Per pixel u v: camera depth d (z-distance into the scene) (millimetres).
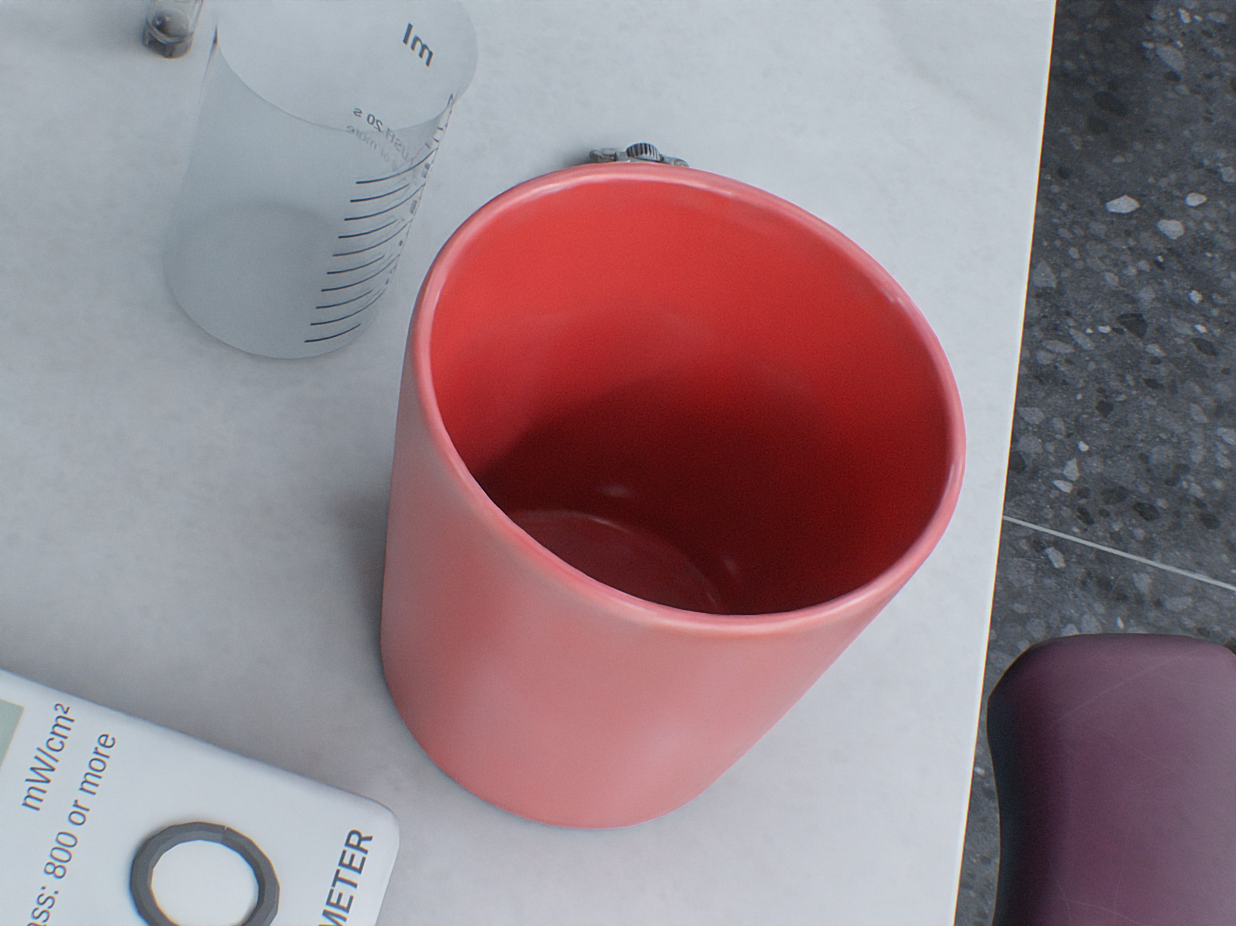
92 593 656
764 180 777
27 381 684
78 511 667
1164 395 2049
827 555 651
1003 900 806
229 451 687
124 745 610
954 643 707
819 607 578
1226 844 804
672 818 660
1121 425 2023
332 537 680
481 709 618
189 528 672
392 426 702
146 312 704
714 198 637
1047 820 804
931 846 673
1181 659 837
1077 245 2111
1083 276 2095
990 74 822
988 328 767
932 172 794
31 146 723
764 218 638
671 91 787
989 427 748
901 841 671
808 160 785
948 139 803
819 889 659
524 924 636
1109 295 2091
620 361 665
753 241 641
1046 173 2144
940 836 675
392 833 617
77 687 642
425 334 593
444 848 642
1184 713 826
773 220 637
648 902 646
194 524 673
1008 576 1924
